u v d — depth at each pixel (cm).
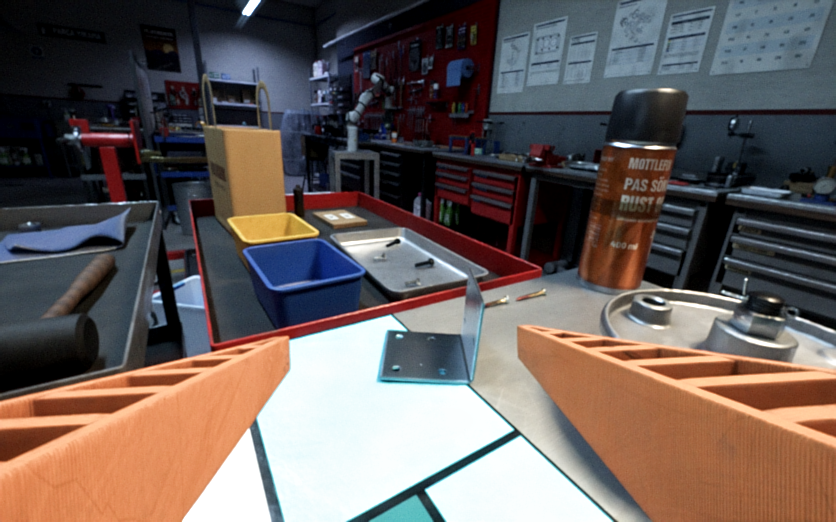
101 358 37.5
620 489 17.2
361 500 15.9
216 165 78.7
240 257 64.1
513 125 301.3
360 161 380.6
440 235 78.8
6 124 538.4
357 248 74.9
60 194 474.8
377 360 25.5
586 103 245.4
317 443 18.6
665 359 6.0
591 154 247.4
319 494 16.1
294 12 738.2
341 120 614.3
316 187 528.2
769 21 166.0
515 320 32.2
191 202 90.3
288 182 665.2
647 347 7.0
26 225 74.2
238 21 693.7
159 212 84.2
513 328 30.8
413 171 350.0
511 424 20.5
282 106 778.0
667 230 159.9
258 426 19.5
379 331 29.1
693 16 189.3
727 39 179.2
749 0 170.6
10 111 573.4
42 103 589.2
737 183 163.3
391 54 436.4
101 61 611.0
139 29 624.0
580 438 19.9
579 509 16.0
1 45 548.7
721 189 152.6
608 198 36.6
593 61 237.4
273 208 78.3
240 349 8.6
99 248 66.7
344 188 497.5
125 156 387.4
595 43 234.3
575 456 18.8
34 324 33.0
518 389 23.5
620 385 5.6
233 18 688.3
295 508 15.4
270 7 714.1
